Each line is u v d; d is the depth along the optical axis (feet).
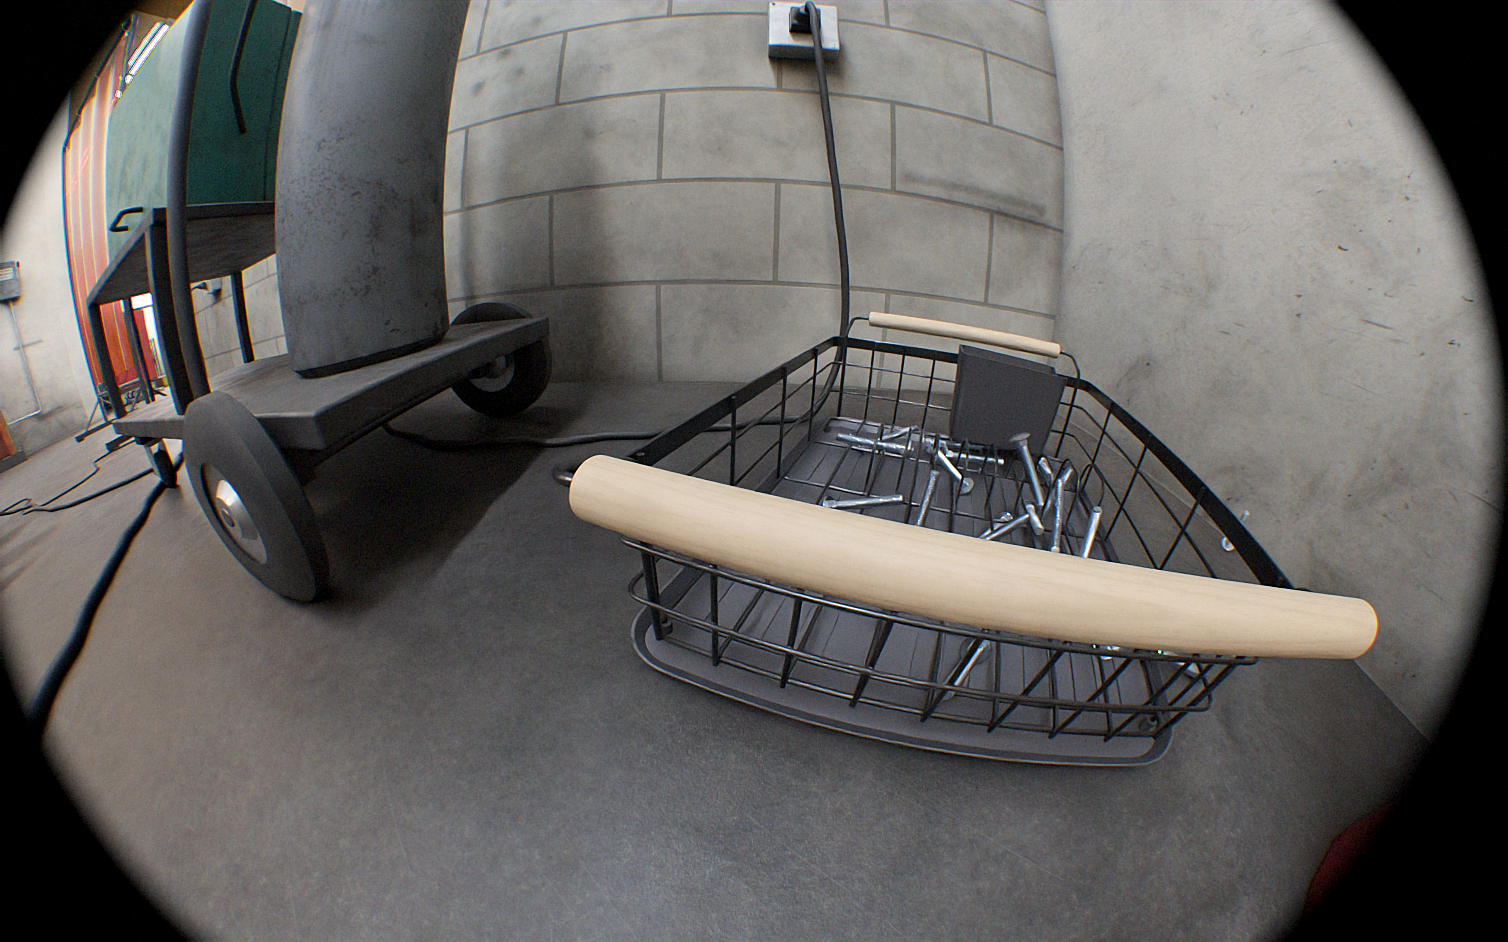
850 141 1.960
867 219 2.181
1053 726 0.501
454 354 1.133
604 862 0.376
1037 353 1.581
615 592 0.985
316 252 0.751
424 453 1.662
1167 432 1.424
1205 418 1.167
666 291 2.420
